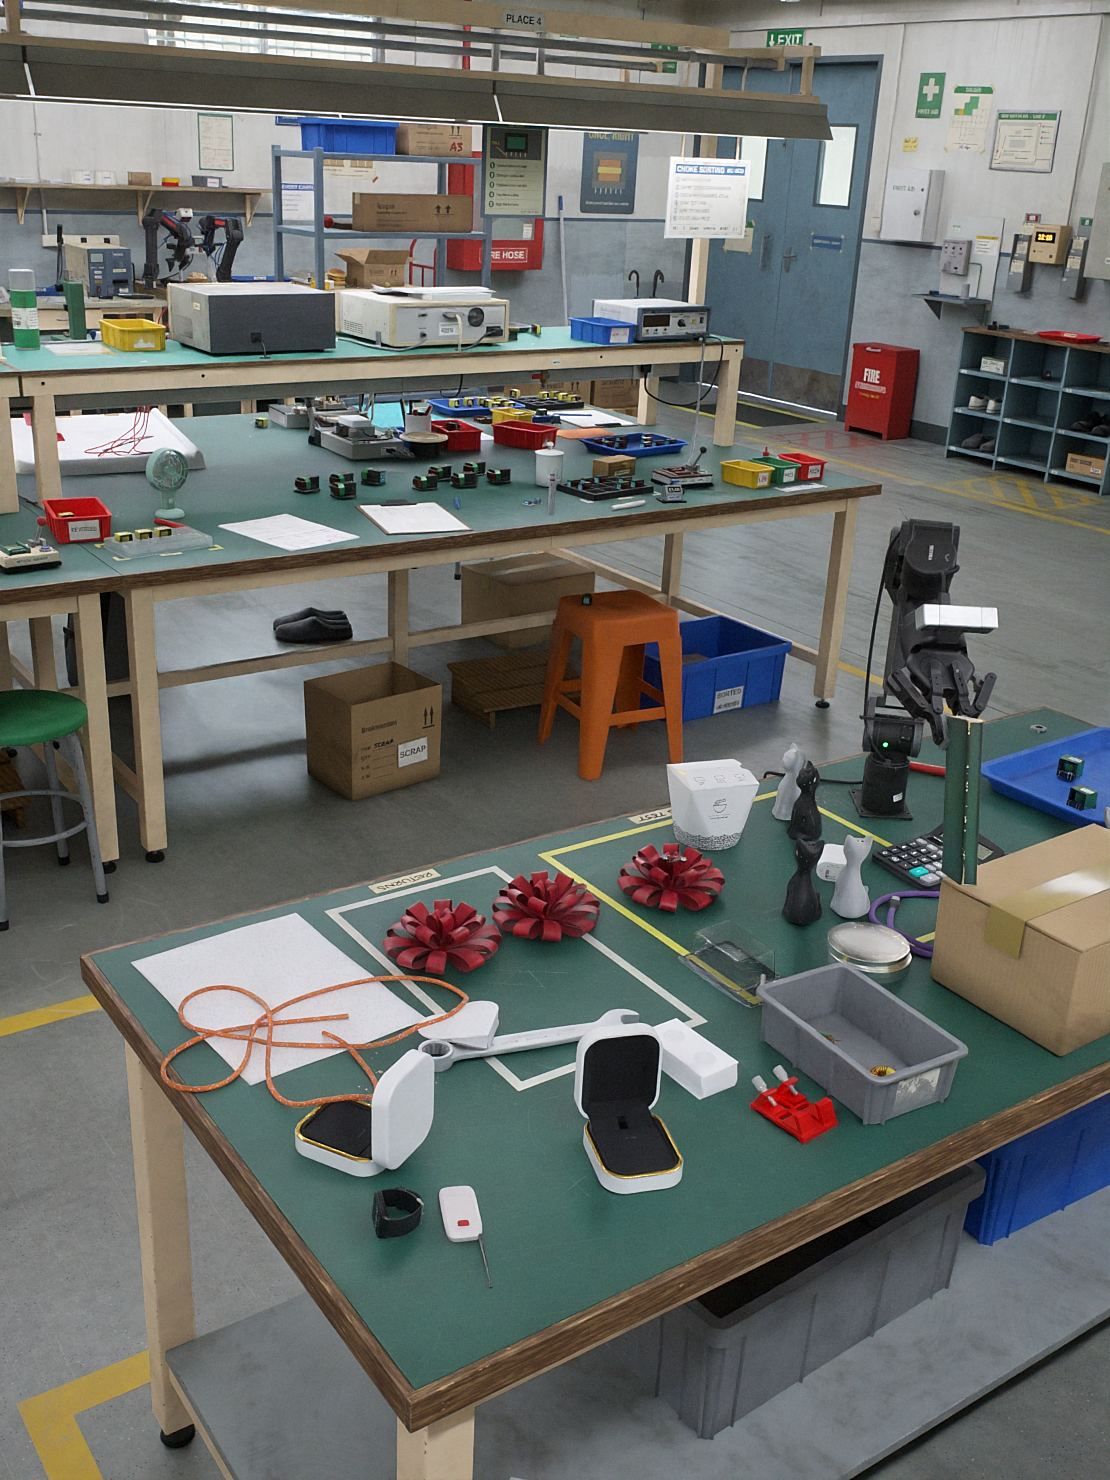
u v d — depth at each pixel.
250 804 3.947
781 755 4.434
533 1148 1.455
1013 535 7.224
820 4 9.596
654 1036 1.458
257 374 3.970
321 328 4.138
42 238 8.619
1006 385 8.586
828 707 4.837
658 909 1.925
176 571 3.321
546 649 4.839
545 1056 1.603
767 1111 1.513
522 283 10.597
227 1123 1.471
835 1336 1.940
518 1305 1.257
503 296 10.545
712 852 2.089
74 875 3.531
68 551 3.415
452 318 4.349
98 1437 2.021
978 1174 2.019
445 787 4.107
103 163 8.710
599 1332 1.263
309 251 9.612
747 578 6.276
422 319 4.295
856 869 1.910
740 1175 1.430
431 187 9.946
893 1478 2.015
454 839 3.803
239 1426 1.817
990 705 4.927
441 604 5.730
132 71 3.291
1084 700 5.015
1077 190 8.333
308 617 5.325
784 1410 1.878
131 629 3.379
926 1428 1.874
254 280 9.079
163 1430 1.988
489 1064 1.584
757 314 10.833
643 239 11.060
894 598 2.137
